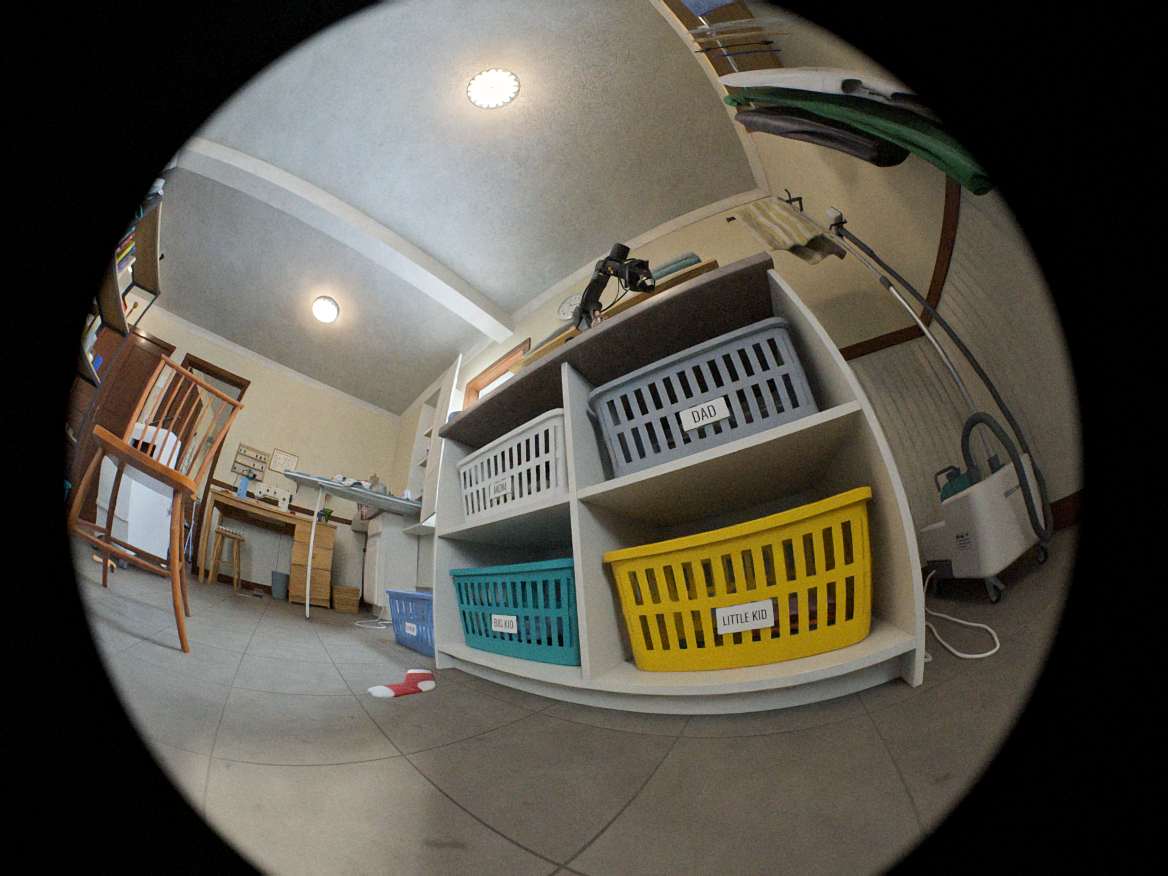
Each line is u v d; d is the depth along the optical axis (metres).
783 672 0.295
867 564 0.290
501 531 0.876
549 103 0.674
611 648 0.548
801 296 0.893
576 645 0.581
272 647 0.466
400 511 1.951
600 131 0.868
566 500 0.626
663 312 0.612
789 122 0.190
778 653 0.341
